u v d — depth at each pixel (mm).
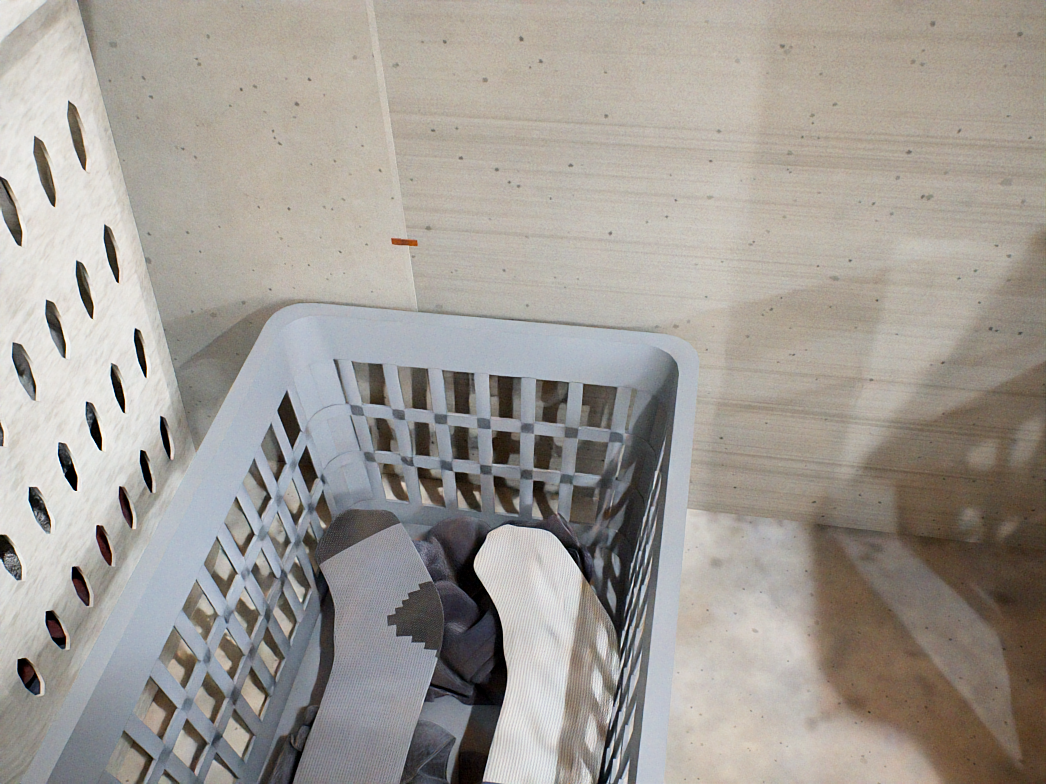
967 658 881
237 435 793
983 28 632
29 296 625
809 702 859
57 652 717
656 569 685
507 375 871
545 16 679
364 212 823
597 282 830
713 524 994
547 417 954
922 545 965
